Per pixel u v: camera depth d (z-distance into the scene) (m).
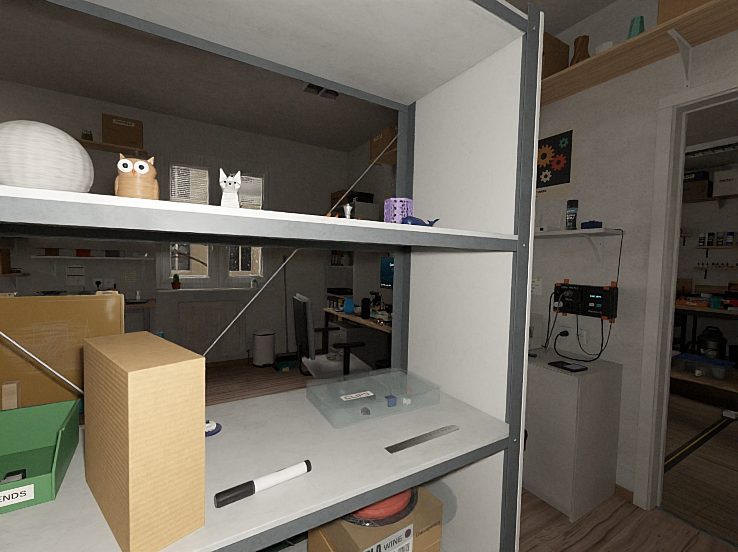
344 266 3.982
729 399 3.249
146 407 0.354
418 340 0.939
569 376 1.628
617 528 1.610
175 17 0.632
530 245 0.652
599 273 1.926
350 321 3.552
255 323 4.054
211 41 0.700
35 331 0.814
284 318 4.235
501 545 0.705
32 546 0.373
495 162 0.719
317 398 0.790
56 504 0.437
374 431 0.644
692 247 4.989
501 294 0.707
